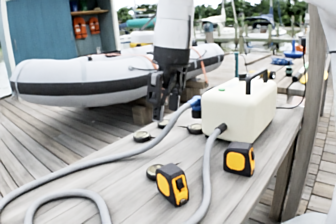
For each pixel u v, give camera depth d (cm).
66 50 460.7
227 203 44.5
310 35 69.4
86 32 552.3
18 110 342.6
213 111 66.0
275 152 60.4
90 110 307.8
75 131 243.3
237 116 61.4
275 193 104.2
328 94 292.7
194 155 63.3
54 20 425.8
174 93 52.1
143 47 367.4
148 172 54.4
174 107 53.0
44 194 50.6
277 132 71.3
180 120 87.9
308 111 78.5
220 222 40.0
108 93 193.0
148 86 42.1
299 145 84.7
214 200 45.8
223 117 64.4
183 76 51.8
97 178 56.3
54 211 45.1
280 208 104.6
